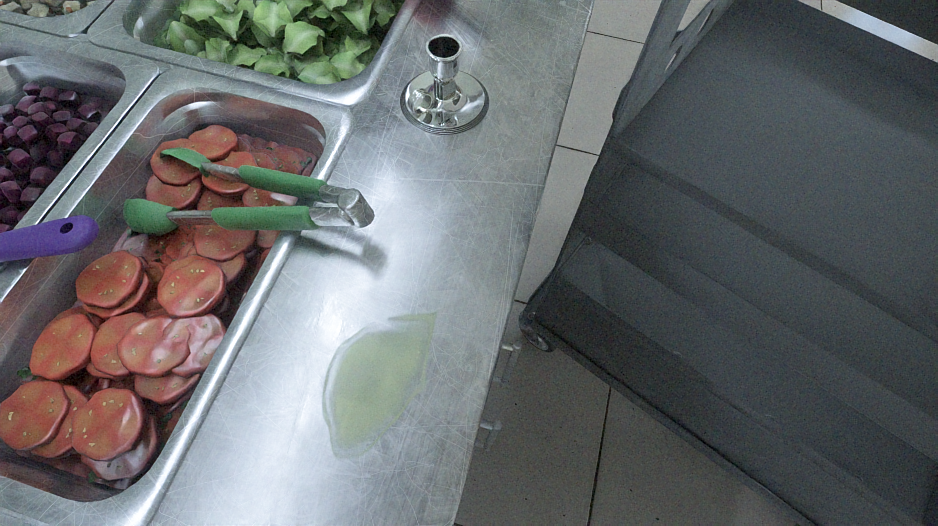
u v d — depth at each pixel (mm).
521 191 381
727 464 961
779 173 571
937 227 543
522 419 1140
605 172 672
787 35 677
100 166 379
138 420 315
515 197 378
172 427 335
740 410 804
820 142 593
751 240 775
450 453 295
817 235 535
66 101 451
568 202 1411
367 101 418
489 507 1057
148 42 483
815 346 583
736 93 626
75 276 374
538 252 1336
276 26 458
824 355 584
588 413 1150
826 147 590
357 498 283
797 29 681
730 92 627
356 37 482
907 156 587
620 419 1145
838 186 565
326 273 346
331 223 334
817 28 669
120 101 409
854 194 560
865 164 580
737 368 839
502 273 349
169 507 279
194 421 297
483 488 1073
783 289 739
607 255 930
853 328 714
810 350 593
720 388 795
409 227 364
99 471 314
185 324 343
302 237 358
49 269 356
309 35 456
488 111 417
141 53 434
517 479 1083
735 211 516
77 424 314
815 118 610
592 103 1582
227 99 424
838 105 621
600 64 1662
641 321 872
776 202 553
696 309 885
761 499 1077
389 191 378
